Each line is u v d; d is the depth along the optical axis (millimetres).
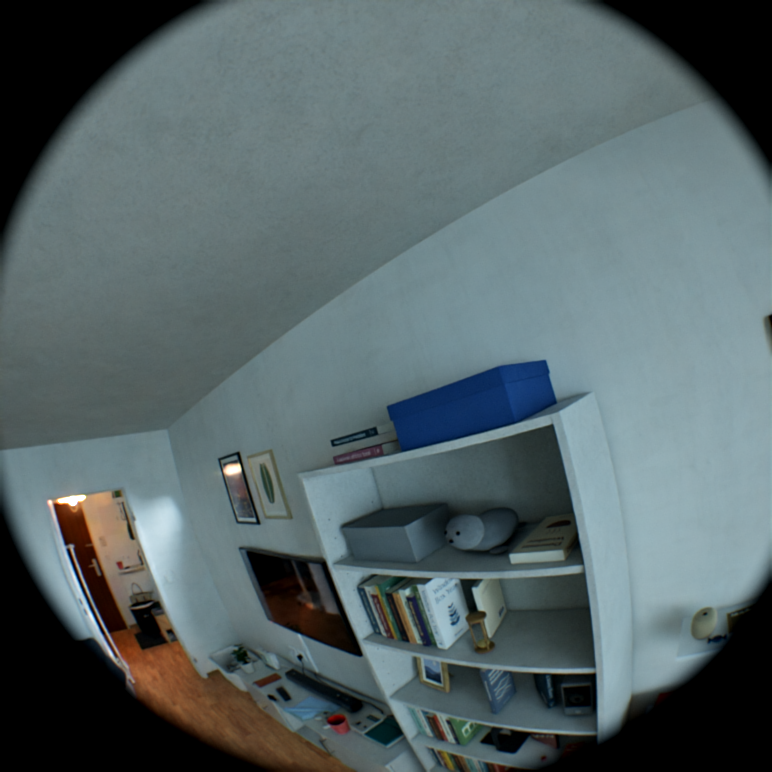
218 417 2202
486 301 1033
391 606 978
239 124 490
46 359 925
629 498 800
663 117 624
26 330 703
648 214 719
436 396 794
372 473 1309
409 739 934
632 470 797
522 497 961
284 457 1727
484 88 545
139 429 2721
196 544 2925
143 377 1541
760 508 549
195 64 328
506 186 929
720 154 546
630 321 787
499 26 388
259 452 1848
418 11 347
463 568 787
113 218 554
